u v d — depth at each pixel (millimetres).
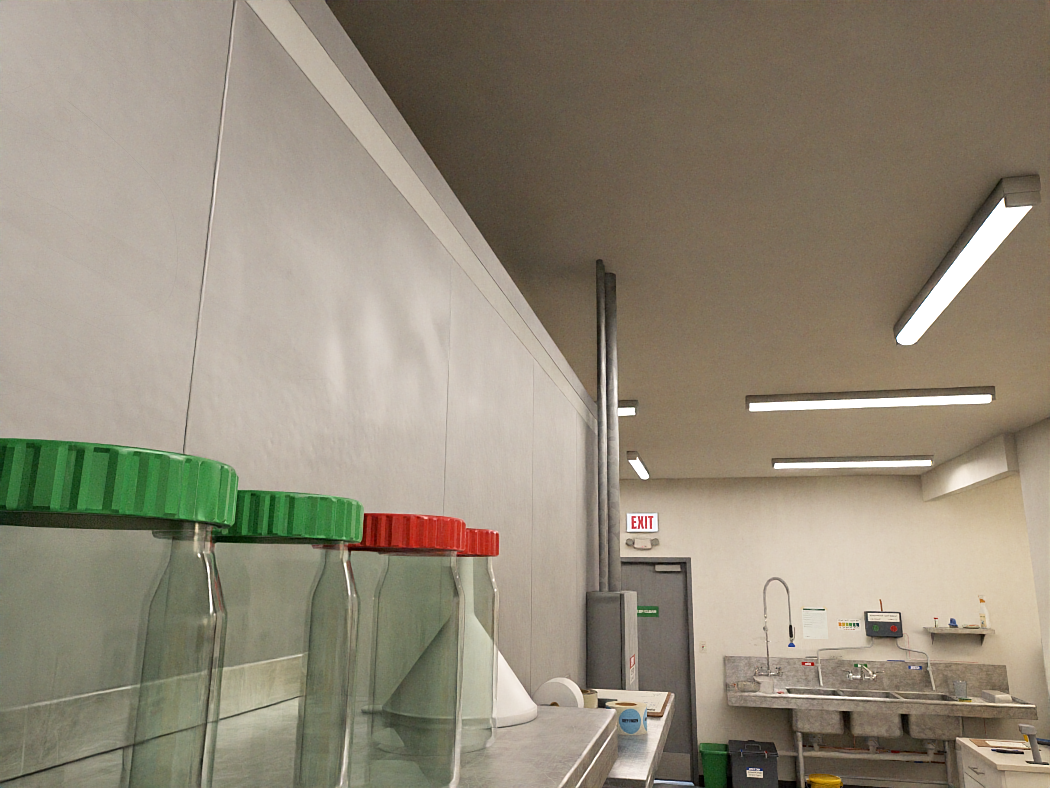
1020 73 1528
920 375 3781
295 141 698
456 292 1140
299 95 709
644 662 7547
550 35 1437
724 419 4882
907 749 6830
